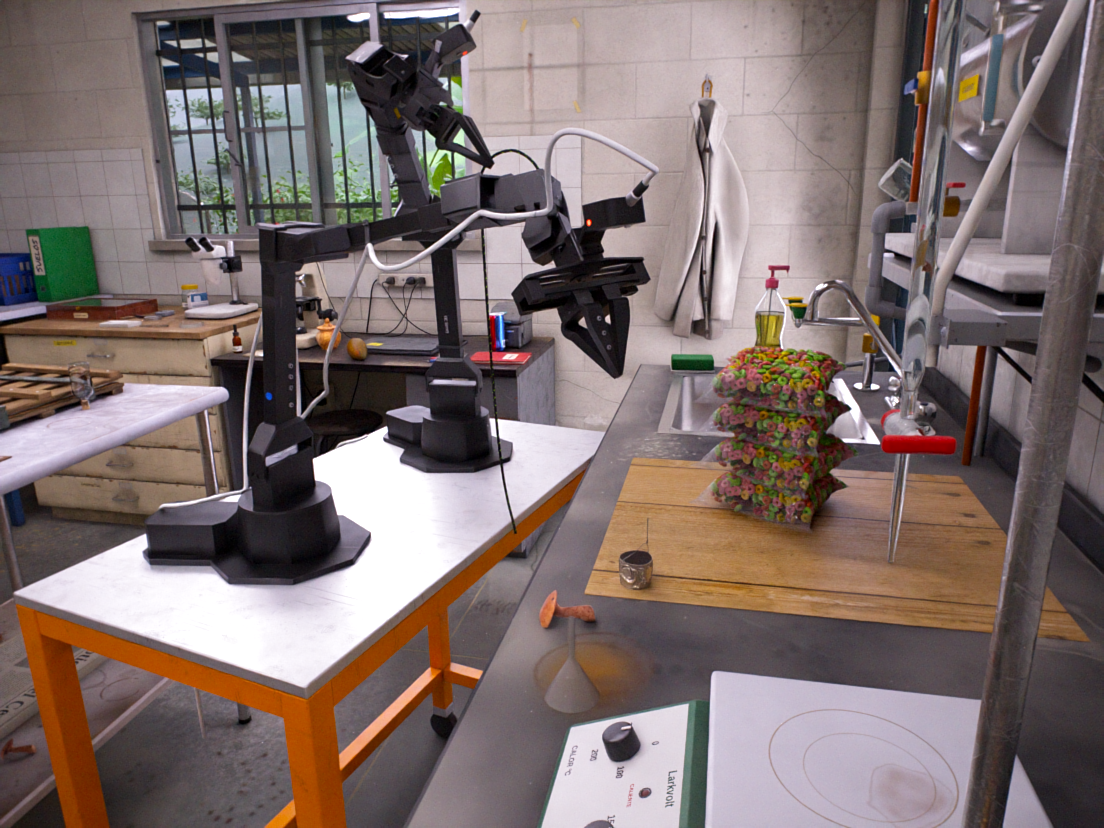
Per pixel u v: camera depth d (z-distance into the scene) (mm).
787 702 508
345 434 2968
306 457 1076
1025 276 603
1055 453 219
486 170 3146
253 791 1805
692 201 2838
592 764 530
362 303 3425
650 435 1430
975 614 813
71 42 3392
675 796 471
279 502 1031
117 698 1697
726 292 2926
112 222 3580
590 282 785
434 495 1277
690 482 1194
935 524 1032
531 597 864
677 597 857
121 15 3310
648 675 722
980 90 831
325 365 1013
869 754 460
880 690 518
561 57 2975
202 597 961
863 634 782
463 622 2509
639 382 1827
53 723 1017
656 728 541
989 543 975
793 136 2875
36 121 3532
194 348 2929
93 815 1072
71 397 1670
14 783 1451
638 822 462
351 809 1749
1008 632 236
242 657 835
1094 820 547
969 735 474
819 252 2963
